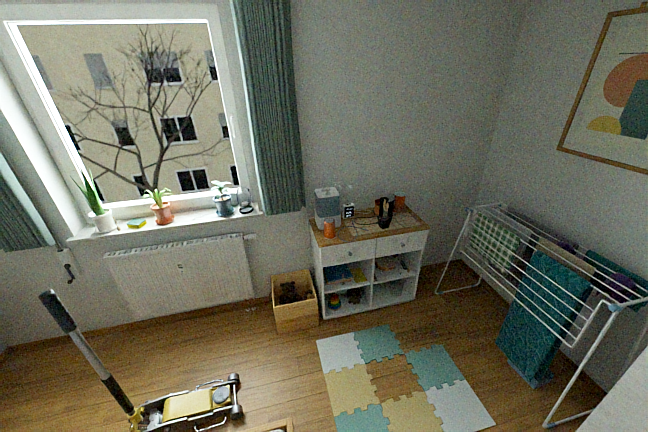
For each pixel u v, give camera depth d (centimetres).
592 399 166.0
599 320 162.4
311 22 155.0
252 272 226.6
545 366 159.1
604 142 147.1
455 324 216.1
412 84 184.4
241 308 238.1
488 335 206.6
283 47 146.5
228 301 223.4
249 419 163.1
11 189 147.4
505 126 206.0
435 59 180.2
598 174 152.5
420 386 176.1
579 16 150.8
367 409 164.7
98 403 174.0
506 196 214.0
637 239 140.0
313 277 242.7
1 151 147.7
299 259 231.5
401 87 183.7
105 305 209.5
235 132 181.7
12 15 137.2
